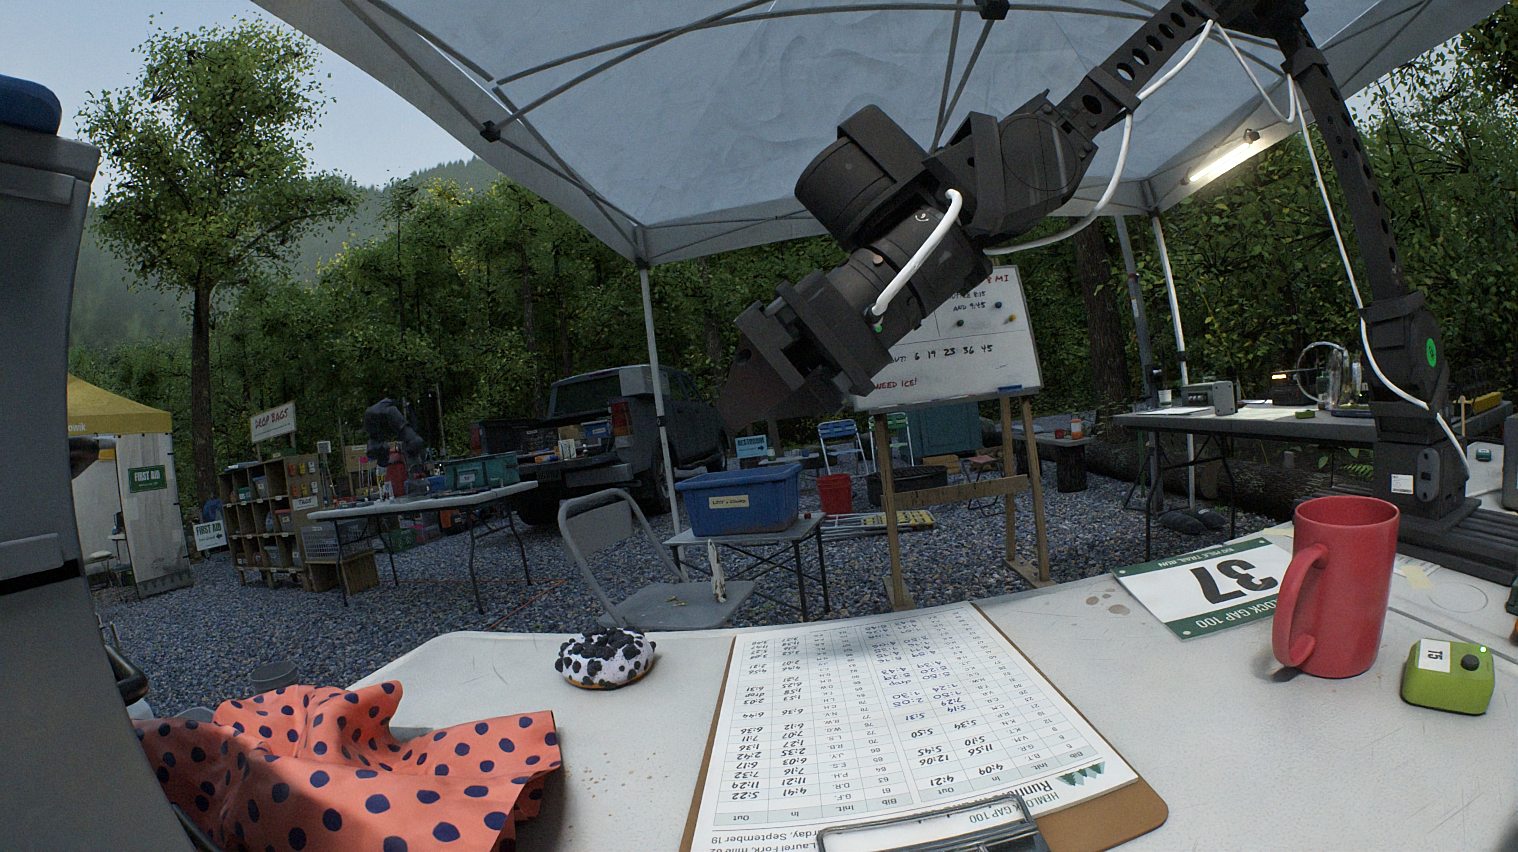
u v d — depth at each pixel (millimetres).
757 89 2002
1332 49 688
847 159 269
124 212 4297
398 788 150
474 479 3179
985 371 2283
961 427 7232
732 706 332
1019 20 1602
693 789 251
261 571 3998
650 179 2358
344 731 227
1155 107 1713
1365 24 468
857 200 272
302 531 3426
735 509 2153
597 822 223
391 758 260
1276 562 324
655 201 2568
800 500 5836
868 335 260
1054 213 2441
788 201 2623
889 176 271
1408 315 194
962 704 285
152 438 3309
